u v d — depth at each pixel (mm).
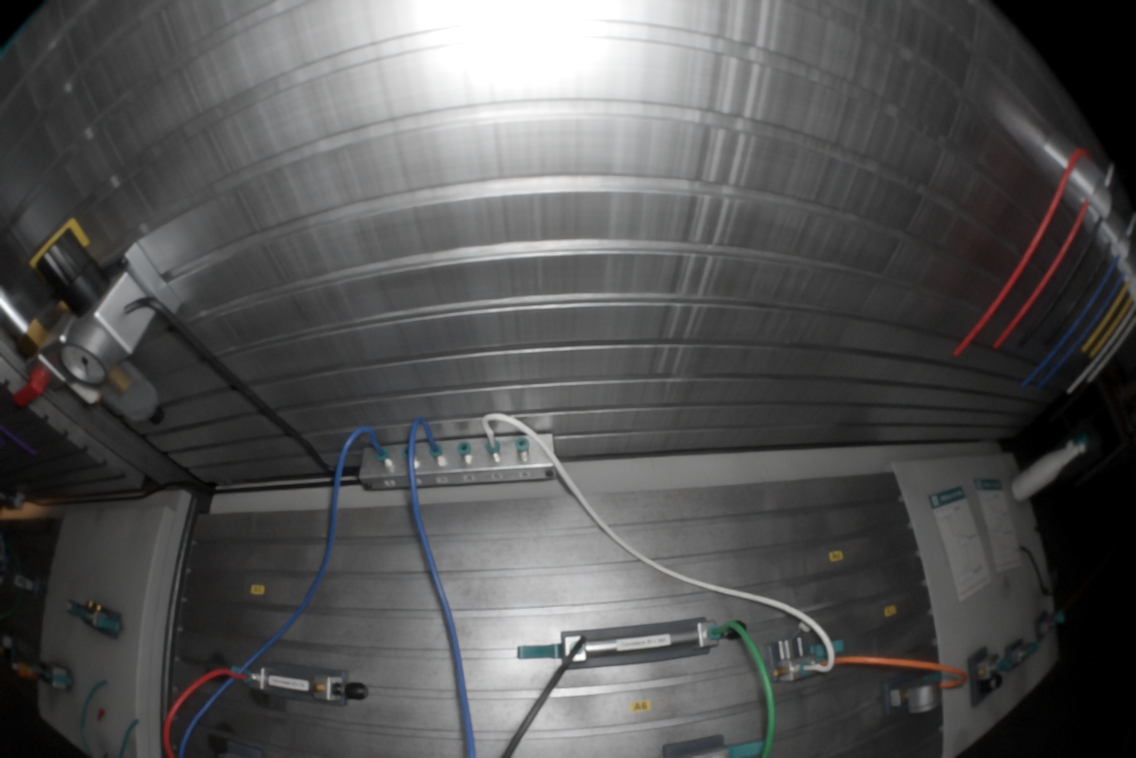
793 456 575
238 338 300
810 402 424
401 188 206
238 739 417
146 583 517
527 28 124
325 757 411
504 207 224
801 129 149
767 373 371
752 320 307
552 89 153
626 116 167
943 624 389
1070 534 987
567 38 124
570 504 535
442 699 436
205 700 432
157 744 433
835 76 110
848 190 178
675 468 582
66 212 129
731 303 297
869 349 321
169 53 76
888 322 288
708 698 411
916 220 176
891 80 88
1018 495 434
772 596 456
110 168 123
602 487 577
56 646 454
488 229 239
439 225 233
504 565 505
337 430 450
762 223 220
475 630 471
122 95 82
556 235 245
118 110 93
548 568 509
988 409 388
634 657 430
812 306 295
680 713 407
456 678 447
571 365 367
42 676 370
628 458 626
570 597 481
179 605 595
